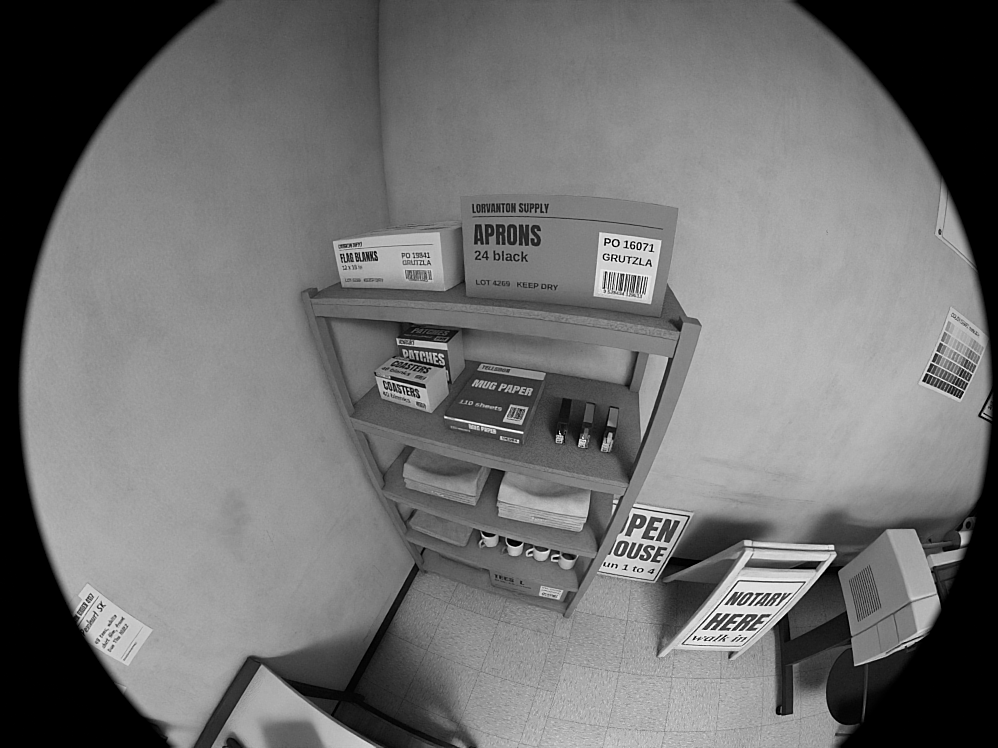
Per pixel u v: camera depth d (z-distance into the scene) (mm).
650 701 972
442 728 922
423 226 731
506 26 498
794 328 726
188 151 291
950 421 478
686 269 777
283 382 705
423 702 1027
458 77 628
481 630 1373
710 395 965
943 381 457
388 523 1307
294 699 491
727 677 968
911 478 705
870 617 443
